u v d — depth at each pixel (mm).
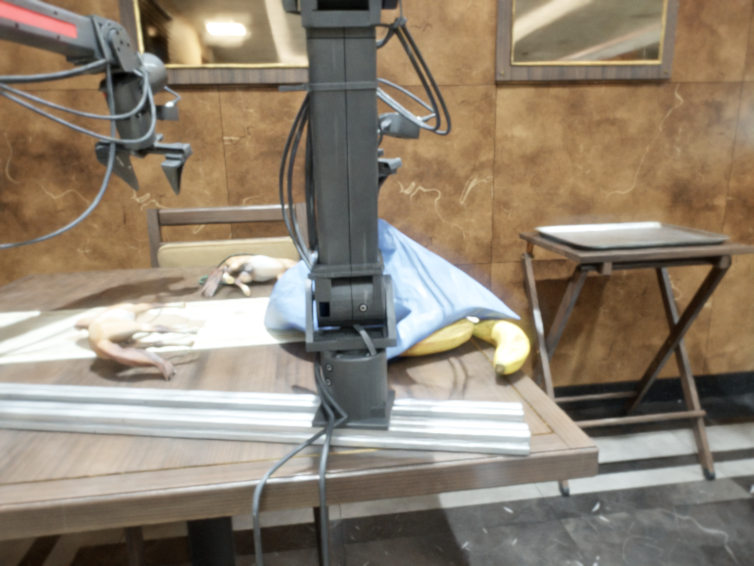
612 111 1820
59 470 452
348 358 457
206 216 1386
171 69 1594
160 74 882
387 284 479
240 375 636
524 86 1762
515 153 1812
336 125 406
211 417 494
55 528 418
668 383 2098
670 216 1942
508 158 1813
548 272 1933
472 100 1751
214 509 432
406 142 1756
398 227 1821
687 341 2079
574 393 2054
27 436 509
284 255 1380
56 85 1584
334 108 401
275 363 670
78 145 1631
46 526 417
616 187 1888
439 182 1802
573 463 466
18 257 1687
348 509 1529
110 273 1212
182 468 450
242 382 616
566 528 1430
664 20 1739
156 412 509
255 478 434
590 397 1888
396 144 1753
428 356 679
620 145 1853
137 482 433
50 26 689
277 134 1698
